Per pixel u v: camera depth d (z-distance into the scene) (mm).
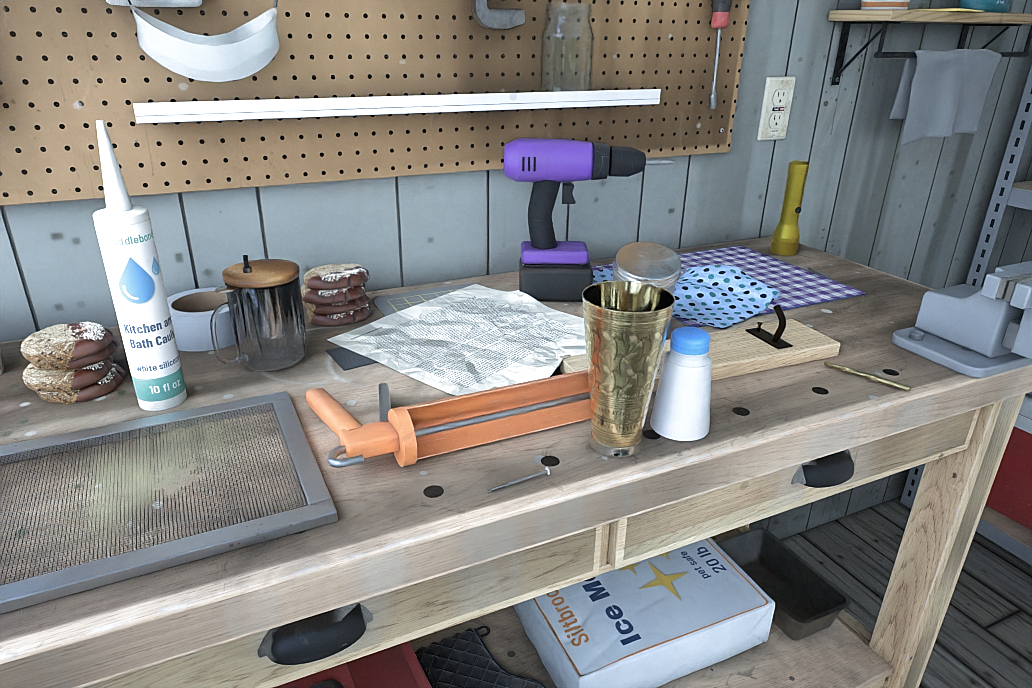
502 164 1106
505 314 1017
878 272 1230
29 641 476
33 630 485
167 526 587
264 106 840
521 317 1008
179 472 657
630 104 1051
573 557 753
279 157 961
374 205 1068
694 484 704
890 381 832
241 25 882
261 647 619
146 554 540
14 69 803
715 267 1130
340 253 1074
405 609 678
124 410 761
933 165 1580
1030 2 1509
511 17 982
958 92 1321
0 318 914
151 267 709
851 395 813
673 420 711
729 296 1074
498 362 876
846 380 847
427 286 1135
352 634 633
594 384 665
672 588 1252
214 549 553
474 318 1003
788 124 1354
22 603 501
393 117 1006
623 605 1218
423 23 974
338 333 958
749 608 1216
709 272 1126
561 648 1144
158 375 746
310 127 963
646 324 614
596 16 1077
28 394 789
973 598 1721
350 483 645
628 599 1229
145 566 532
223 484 641
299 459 660
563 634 1172
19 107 818
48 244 905
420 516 602
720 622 1189
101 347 768
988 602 1709
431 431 671
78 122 848
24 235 890
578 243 1087
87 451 671
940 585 1147
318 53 932
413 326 973
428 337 940
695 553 1336
